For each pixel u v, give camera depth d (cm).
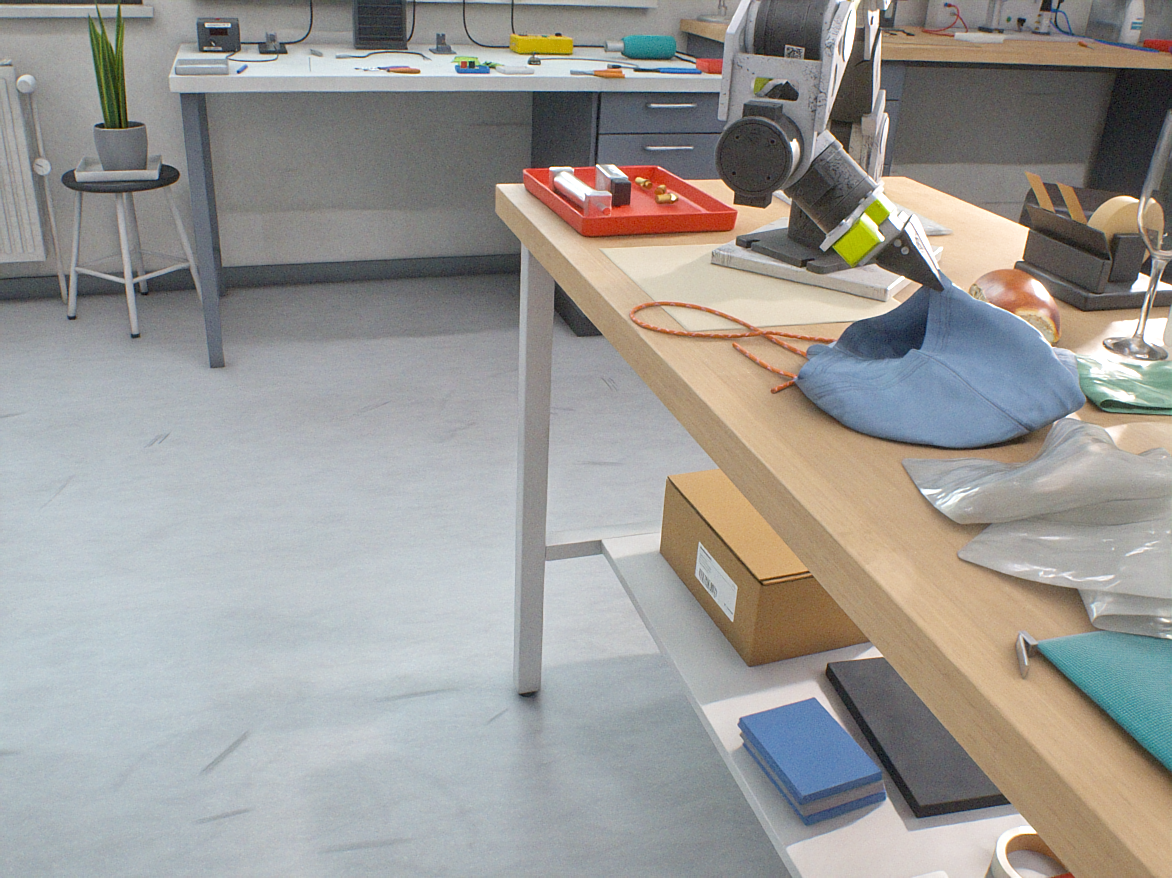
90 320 327.2
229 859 144.5
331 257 368.1
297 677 180.0
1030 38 365.6
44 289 343.0
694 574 153.6
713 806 158.0
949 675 54.4
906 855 112.5
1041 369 77.5
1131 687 50.7
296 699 175.0
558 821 153.9
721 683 137.3
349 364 304.7
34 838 145.5
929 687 56.2
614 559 162.9
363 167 357.9
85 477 238.3
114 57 304.8
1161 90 401.8
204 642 187.2
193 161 272.2
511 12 342.1
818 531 66.5
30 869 140.7
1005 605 58.7
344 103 346.9
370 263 371.9
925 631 56.3
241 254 358.4
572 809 156.2
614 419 279.5
